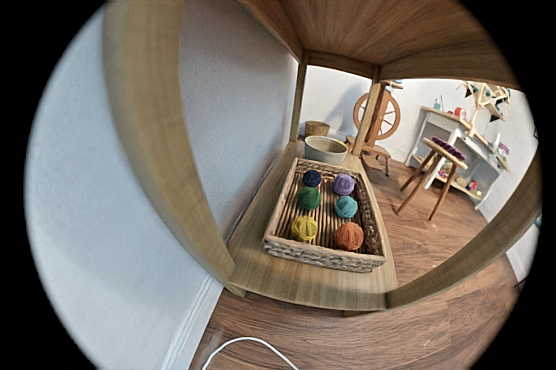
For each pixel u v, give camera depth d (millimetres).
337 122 1384
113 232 82
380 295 203
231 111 264
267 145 575
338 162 471
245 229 314
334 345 247
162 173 72
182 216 97
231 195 367
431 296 109
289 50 318
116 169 82
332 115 1352
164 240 162
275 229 303
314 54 472
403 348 184
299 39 351
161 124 61
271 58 346
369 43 248
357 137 661
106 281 61
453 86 620
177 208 91
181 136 80
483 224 617
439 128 983
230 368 176
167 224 109
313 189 347
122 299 75
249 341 252
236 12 129
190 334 187
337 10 138
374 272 245
